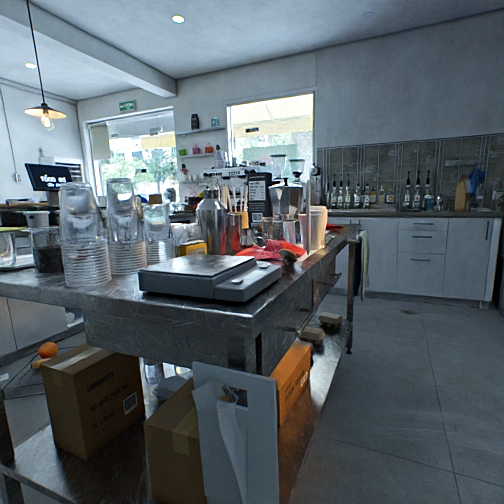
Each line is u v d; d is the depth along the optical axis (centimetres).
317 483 115.6
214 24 308.6
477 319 261.8
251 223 192.9
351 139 371.2
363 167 372.1
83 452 98.8
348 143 373.4
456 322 256.9
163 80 423.8
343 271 325.1
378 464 123.2
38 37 284.7
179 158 470.4
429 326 250.6
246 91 410.6
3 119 434.1
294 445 103.5
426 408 154.7
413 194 357.8
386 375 184.1
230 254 101.9
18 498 104.1
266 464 54.4
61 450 103.8
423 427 142.1
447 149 336.5
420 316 271.6
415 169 352.0
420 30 324.8
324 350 167.5
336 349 168.2
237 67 409.0
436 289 293.9
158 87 416.3
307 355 136.5
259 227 159.6
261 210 187.9
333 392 169.6
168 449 79.8
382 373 186.3
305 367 134.9
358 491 112.1
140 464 97.4
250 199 190.0
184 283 57.2
